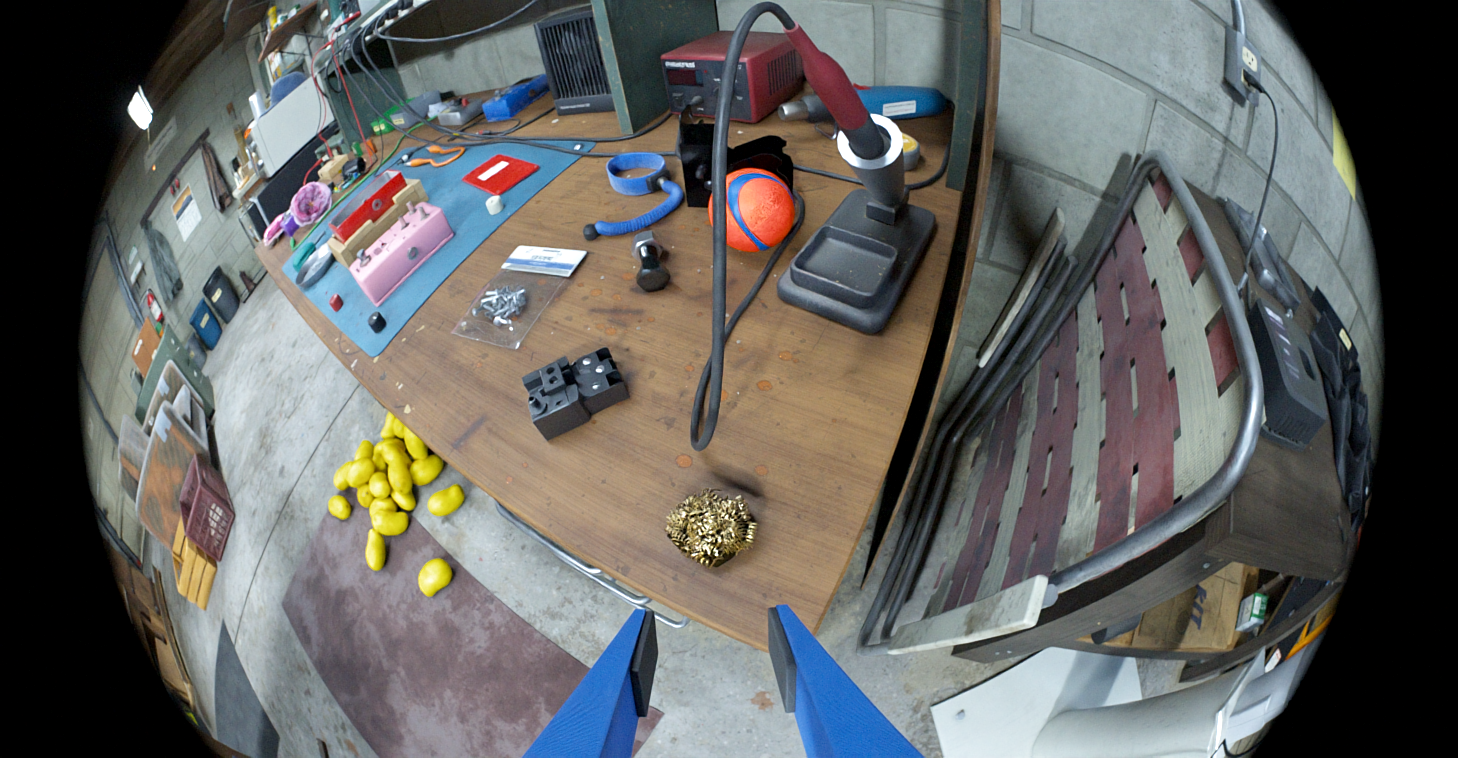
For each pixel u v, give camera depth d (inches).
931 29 18.92
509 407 12.28
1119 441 14.09
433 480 44.93
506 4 27.30
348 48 19.44
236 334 76.40
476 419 12.14
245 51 47.56
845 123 9.33
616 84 19.62
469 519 41.90
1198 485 7.84
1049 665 26.66
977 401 35.16
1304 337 5.34
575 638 34.37
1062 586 12.95
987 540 24.52
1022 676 26.83
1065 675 25.48
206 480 36.30
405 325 15.14
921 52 20.34
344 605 34.60
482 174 21.34
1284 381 5.09
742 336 12.94
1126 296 16.67
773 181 13.28
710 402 8.15
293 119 37.39
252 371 63.55
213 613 26.78
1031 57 16.95
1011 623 11.28
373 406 52.53
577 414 11.36
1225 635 13.92
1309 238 7.61
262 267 97.53
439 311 15.28
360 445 45.81
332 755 20.19
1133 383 14.35
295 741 18.60
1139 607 12.06
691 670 32.32
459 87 37.14
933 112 19.97
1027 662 27.52
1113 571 13.06
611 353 13.06
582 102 24.34
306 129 40.75
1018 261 27.10
